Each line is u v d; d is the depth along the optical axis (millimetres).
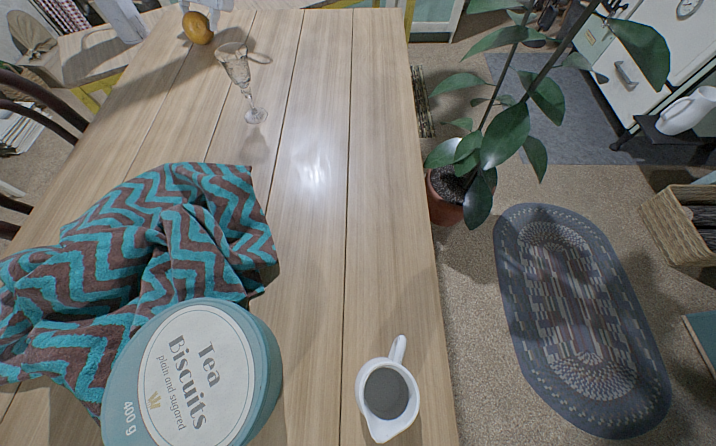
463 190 1081
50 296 330
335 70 642
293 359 357
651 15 1211
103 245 358
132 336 314
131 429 263
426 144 1513
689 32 1072
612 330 1040
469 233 1251
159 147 540
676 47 1114
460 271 1168
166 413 269
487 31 2020
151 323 309
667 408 923
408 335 367
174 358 292
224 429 261
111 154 534
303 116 572
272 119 570
